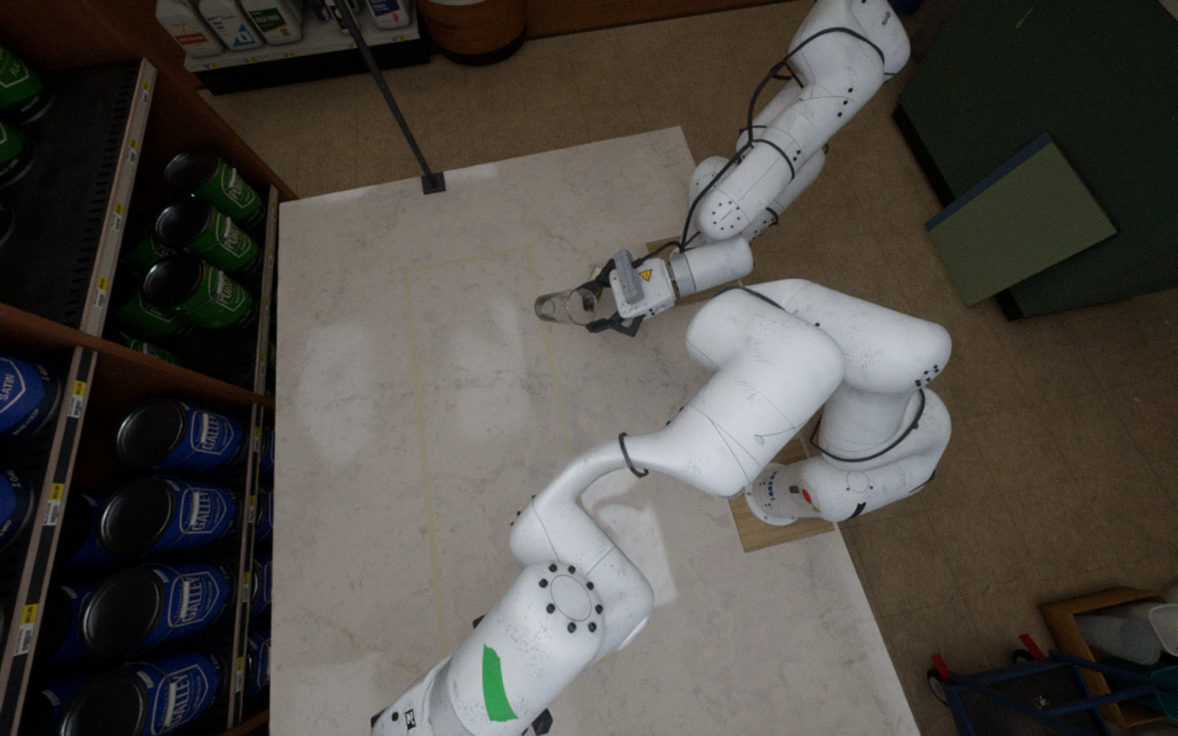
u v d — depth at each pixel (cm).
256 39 220.6
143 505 96.5
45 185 95.2
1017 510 160.3
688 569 85.3
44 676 96.4
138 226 122.0
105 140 99.3
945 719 139.6
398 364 100.8
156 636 89.6
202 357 128.2
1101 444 167.8
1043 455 166.8
